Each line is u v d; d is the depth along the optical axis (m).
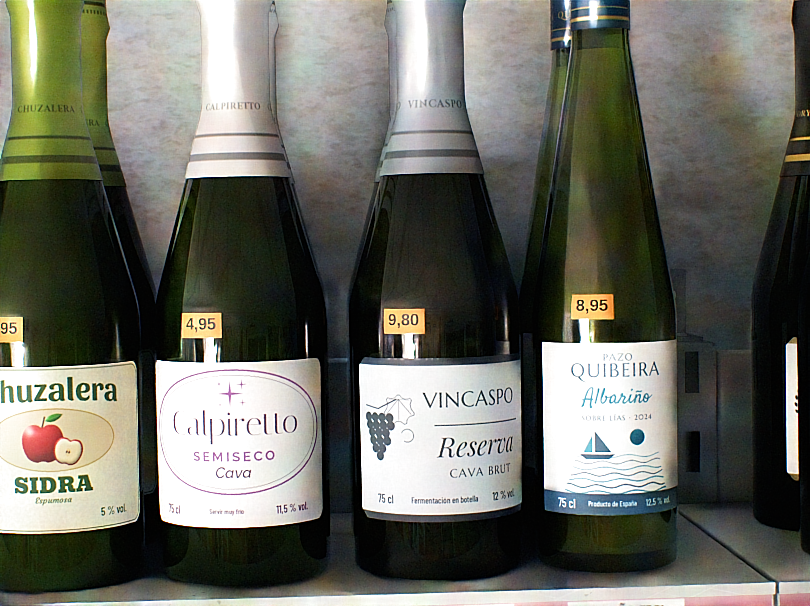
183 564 0.791
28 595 0.773
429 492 0.785
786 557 0.832
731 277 1.069
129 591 0.779
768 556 0.836
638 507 0.797
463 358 0.783
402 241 0.792
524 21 1.055
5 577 0.778
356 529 0.818
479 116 1.056
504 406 0.798
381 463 0.794
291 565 0.790
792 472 0.897
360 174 1.053
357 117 1.052
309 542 0.798
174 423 0.789
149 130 1.144
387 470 0.792
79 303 0.775
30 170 0.783
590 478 0.796
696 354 1.019
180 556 0.792
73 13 0.798
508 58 1.055
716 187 1.066
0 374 0.772
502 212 1.059
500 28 1.054
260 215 0.789
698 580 0.781
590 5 0.808
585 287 0.795
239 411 0.777
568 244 0.803
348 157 1.052
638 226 0.800
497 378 0.794
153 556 0.866
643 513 0.798
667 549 0.809
